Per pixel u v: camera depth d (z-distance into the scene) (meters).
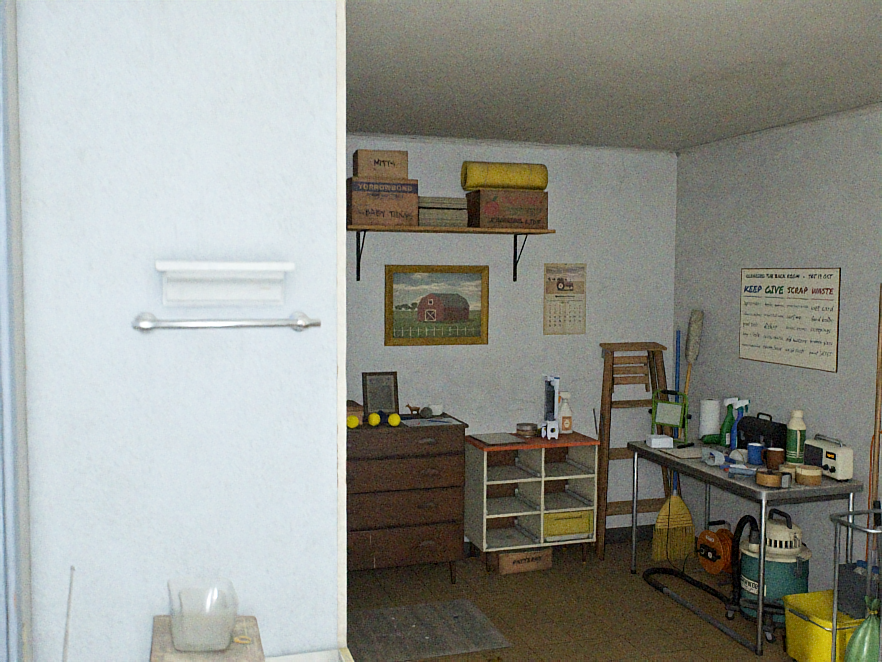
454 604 4.403
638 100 3.836
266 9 1.742
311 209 1.795
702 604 4.436
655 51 2.993
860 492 4.002
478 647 3.898
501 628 4.121
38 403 1.662
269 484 1.805
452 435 4.591
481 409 5.106
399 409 4.954
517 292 5.126
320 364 1.821
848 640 3.490
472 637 4.005
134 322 1.639
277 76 1.757
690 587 4.677
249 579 1.806
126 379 1.707
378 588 4.634
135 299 1.702
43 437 1.668
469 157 4.982
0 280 1.389
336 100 1.796
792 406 4.429
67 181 1.652
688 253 5.290
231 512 1.786
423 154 4.899
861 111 3.951
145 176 1.693
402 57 3.097
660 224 5.386
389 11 2.554
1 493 1.404
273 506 1.811
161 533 1.746
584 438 5.012
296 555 1.832
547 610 4.345
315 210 1.797
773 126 4.484
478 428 5.108
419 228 4.610
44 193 1.641
